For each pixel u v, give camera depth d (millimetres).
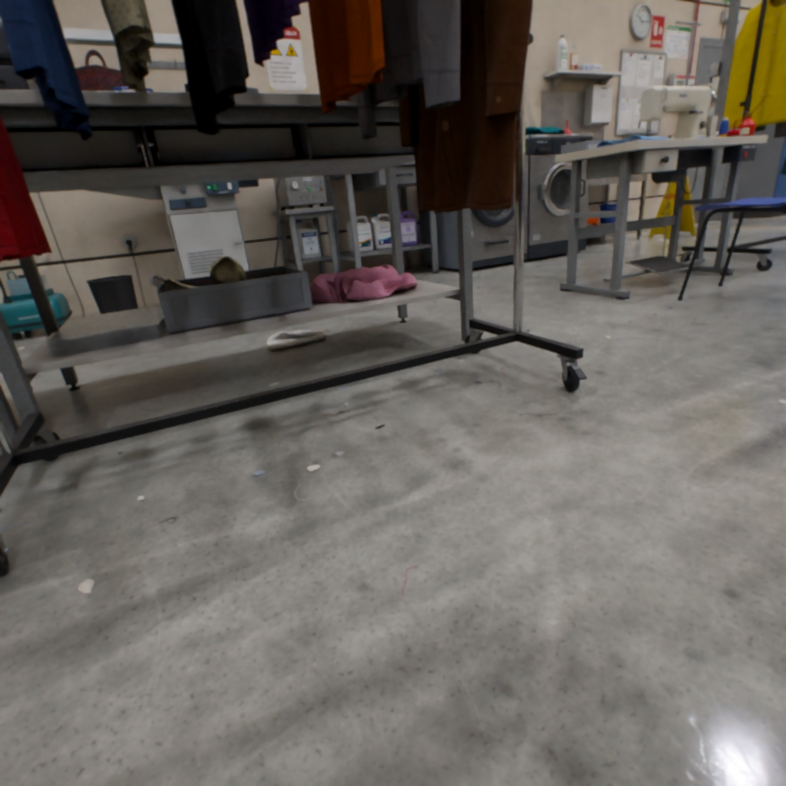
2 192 851
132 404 1644
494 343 1537
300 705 579
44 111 1133
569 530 835
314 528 904
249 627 697
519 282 1509
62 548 915
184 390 1736
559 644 626
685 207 4978
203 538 905
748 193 6319
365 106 1310
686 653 599
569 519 863
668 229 4947
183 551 874
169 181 1685
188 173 1489
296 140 1547
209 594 767
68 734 571
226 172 1564
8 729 583
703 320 1994
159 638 693
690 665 583
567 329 2049
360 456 1153
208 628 702
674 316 2093
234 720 569
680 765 485
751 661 581
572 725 530
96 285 2938
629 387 1402
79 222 3303
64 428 1492
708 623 636
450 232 3914
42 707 607
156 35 2894
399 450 1164
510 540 824
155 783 512
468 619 676
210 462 1192
